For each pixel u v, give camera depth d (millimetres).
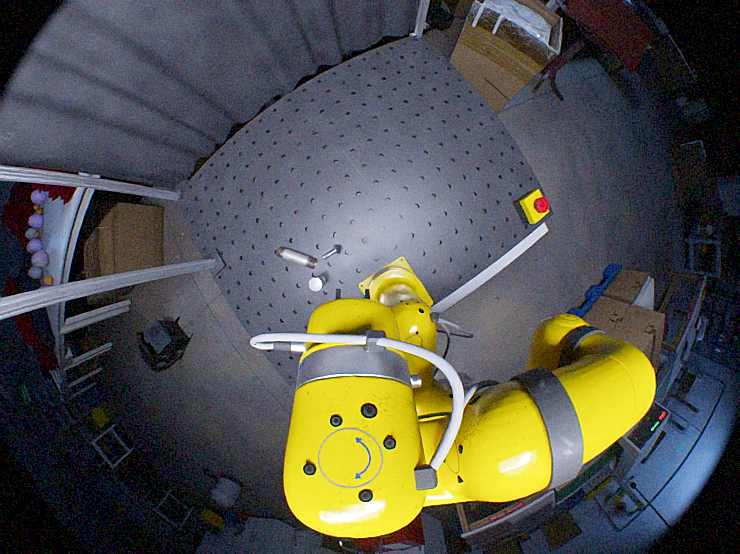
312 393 99
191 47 183
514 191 484
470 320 1250
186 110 313
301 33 305
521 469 54
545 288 1205
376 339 114
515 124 1074
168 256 1284
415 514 54
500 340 1261
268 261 532
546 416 64
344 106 475
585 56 840
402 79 457
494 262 510
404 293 334
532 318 1234
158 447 1743
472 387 109
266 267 534
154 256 1185
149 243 1124
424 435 137
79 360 906
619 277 968
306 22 286
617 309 824
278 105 478
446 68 443
